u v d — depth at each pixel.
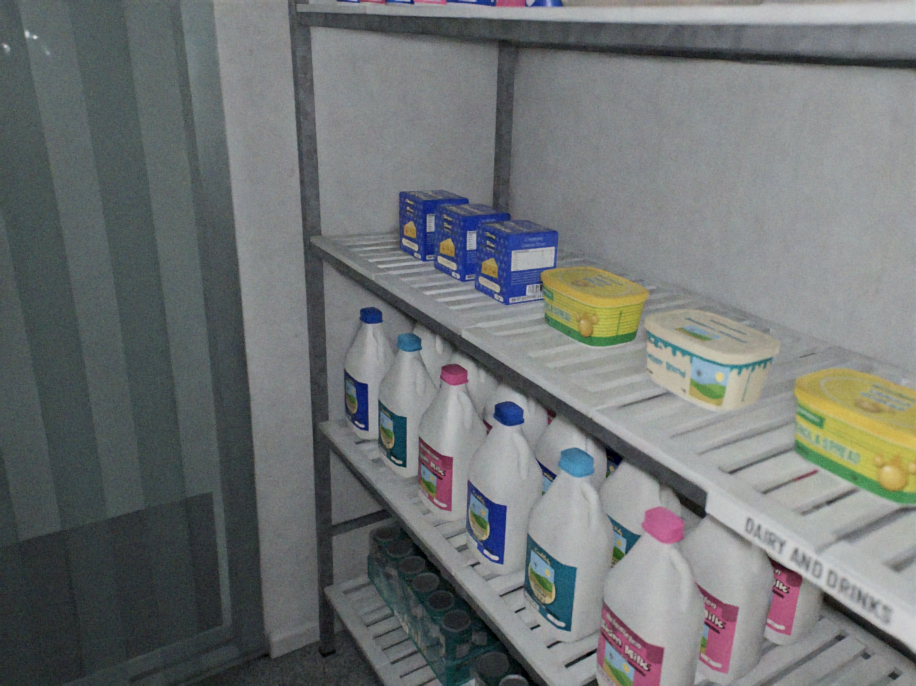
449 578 1.193
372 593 1.736
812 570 0.616
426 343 1.556
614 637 0.925
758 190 1.170
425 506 1.330
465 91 1.649
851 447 0.697
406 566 1.629
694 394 0.849
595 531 0.997
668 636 0.869
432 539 1.242
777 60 1.069
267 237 1.495
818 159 1.081
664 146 1.313
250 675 1.749
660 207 1.343
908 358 1.022
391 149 1.590
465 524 1.288
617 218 1.439
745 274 1.215
